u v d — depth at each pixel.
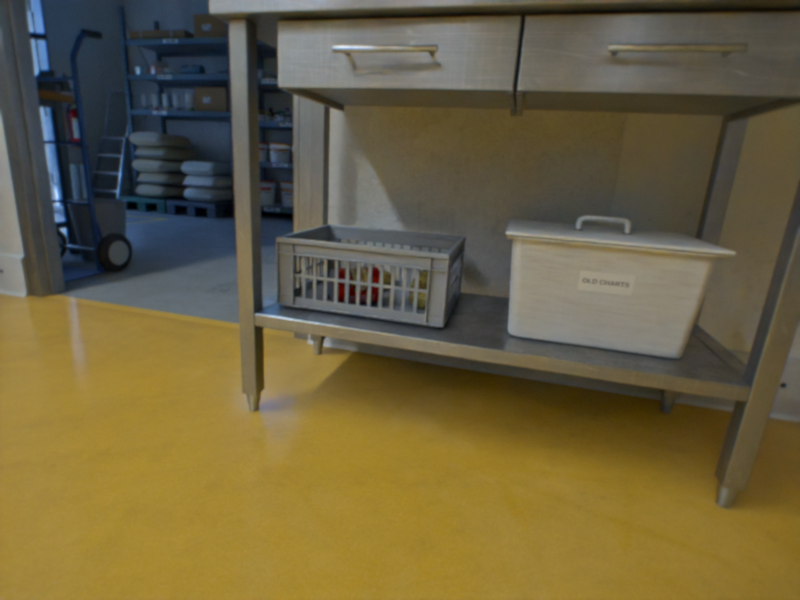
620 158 1.190
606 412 1.202
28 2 4.478
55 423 1.009
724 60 0.690
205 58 5.198
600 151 1.198
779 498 0.899
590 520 0.815
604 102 0.905
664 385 0.828
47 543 0.698
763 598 0.674
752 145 1.106
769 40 0.670
